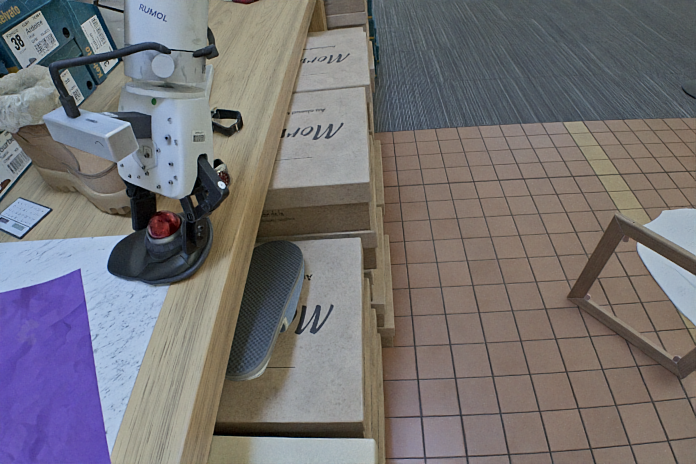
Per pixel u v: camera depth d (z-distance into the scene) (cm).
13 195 58.1
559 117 192.2
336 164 64.6
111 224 50.2
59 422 32.1
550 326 117.3
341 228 69.7
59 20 69.6
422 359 115.0
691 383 99.4
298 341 56.8
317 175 63.2
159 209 51.1
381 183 115.4
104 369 35.6
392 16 313.4
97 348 37.3
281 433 54.7
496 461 94.0
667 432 92.1
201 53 33.7
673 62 224.2
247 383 53.1
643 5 295.4
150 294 41.3
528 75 224.6
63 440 31.0
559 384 105.0
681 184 151.9
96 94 80.7
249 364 44.3
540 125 188.9
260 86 72.6
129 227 49.4
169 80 32.8
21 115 44.5
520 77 223.7
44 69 47.6
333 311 59.7
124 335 38.1
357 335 56.5
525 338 115.6
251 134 61.2
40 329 39.3
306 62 94.1
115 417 32.3
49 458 30.0
